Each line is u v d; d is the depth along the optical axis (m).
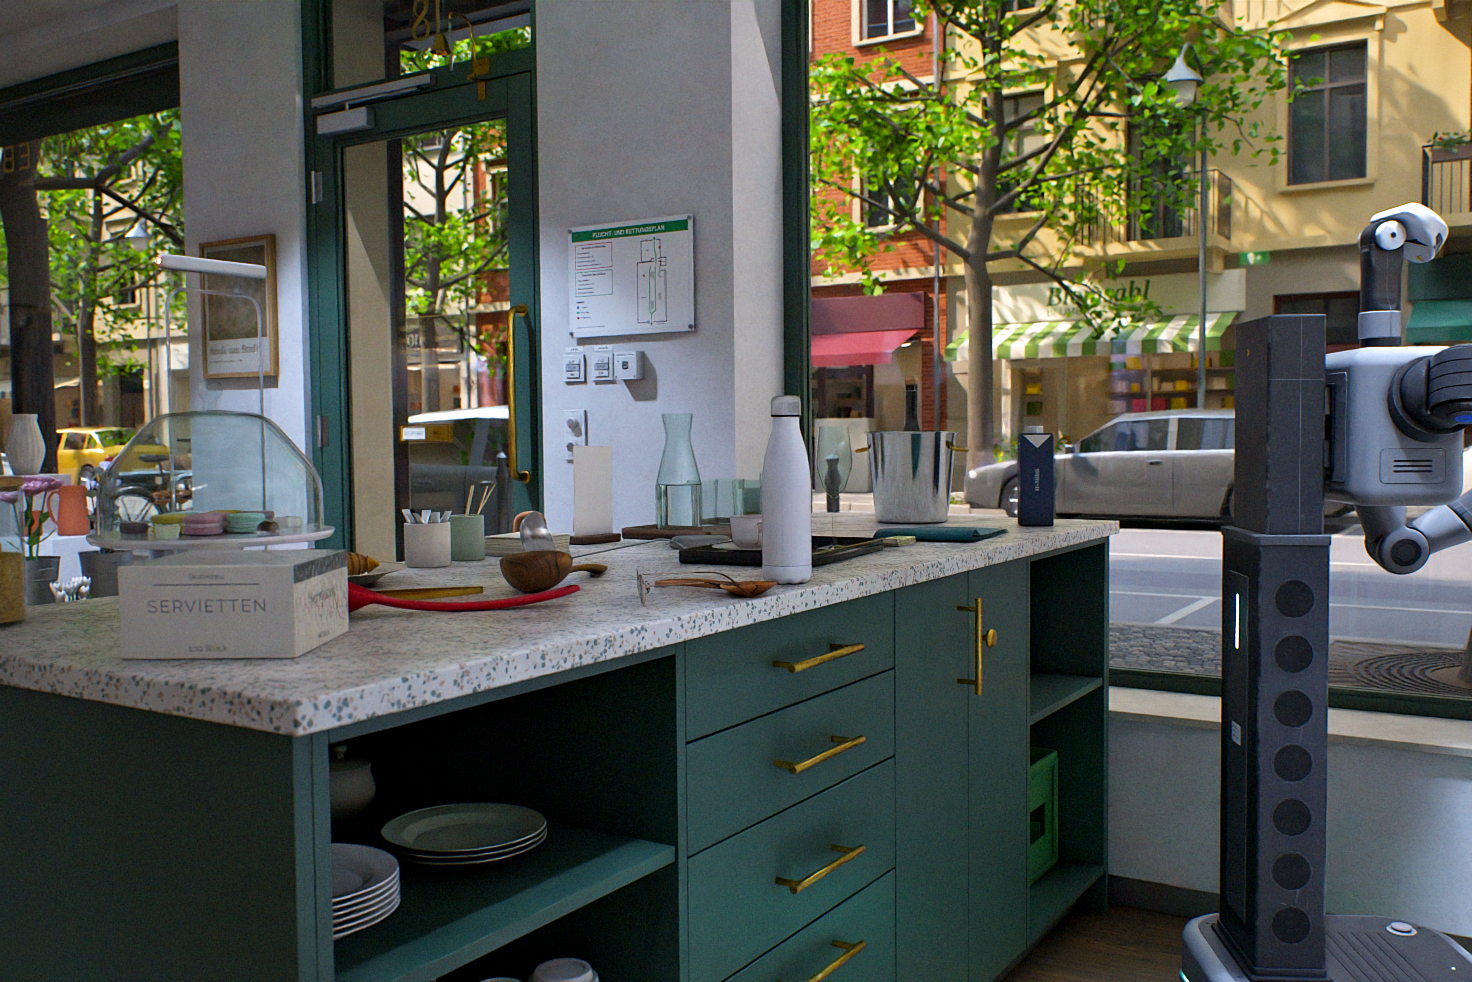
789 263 3.804
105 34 5.204
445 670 1.195
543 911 1.353
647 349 3.760
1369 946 2.201
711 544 2.232
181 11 4.834
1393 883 2.773
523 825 1.549
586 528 2.526
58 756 1.263
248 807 1.110
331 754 1.841
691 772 1.573
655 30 3.693
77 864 1.254
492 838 1.529
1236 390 2.211
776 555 1.814
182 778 1.158
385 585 1.858
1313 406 2.039
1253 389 2.117
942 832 2.222
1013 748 2.505
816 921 1.848
